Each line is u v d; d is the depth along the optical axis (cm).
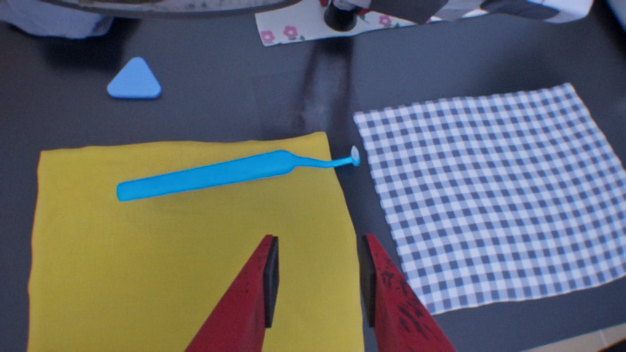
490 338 31.9
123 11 13.3
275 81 38.2
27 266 30.0
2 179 32.1
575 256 35.0
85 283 29.8
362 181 35.5
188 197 33.2
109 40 37.8
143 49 37.9
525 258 34.5
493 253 34.2
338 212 34.0
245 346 11.0
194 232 32.0
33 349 28.0
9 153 32.9
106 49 37.4
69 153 33.3
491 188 36.6
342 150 36.4
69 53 36.8
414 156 36.7
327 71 39.2
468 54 41.9
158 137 34.9
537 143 38.8
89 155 33.5
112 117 35.1
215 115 36.2
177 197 33.1
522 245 34.9
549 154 38.4
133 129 34.9
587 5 19.0
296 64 39.1
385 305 12.4
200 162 34.4
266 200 33.7
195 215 32.6
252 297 12.8
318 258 32.5
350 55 40.2
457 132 38.2
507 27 43.9
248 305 12.4
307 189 34.5
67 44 37.2
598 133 40.0
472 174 36.9
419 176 36.1
